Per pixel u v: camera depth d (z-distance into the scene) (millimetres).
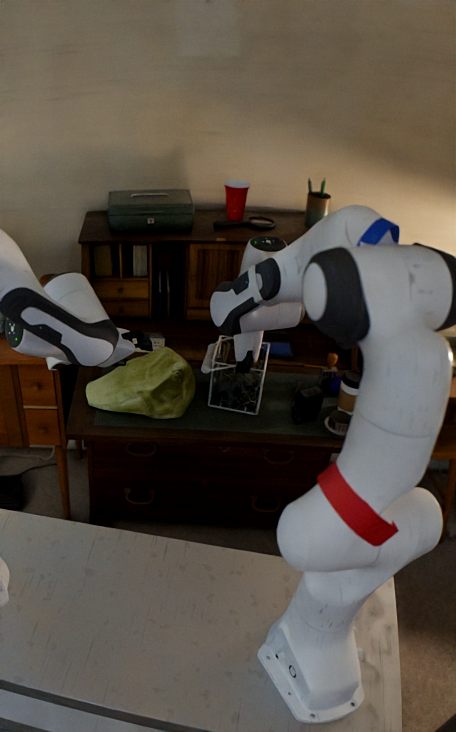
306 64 1191
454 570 1665
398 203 1375
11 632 1064
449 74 1062
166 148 1480
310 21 1104
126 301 1662
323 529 656
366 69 1143
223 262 1480
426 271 510
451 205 1315
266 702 873
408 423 532
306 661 827
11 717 1383
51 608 1088
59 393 1691
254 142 1394
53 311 830
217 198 1548
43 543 1207
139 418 1355
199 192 1551
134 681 950
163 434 1302
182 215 1420
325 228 620
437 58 1046
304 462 1632
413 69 1094
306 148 1358
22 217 1754
